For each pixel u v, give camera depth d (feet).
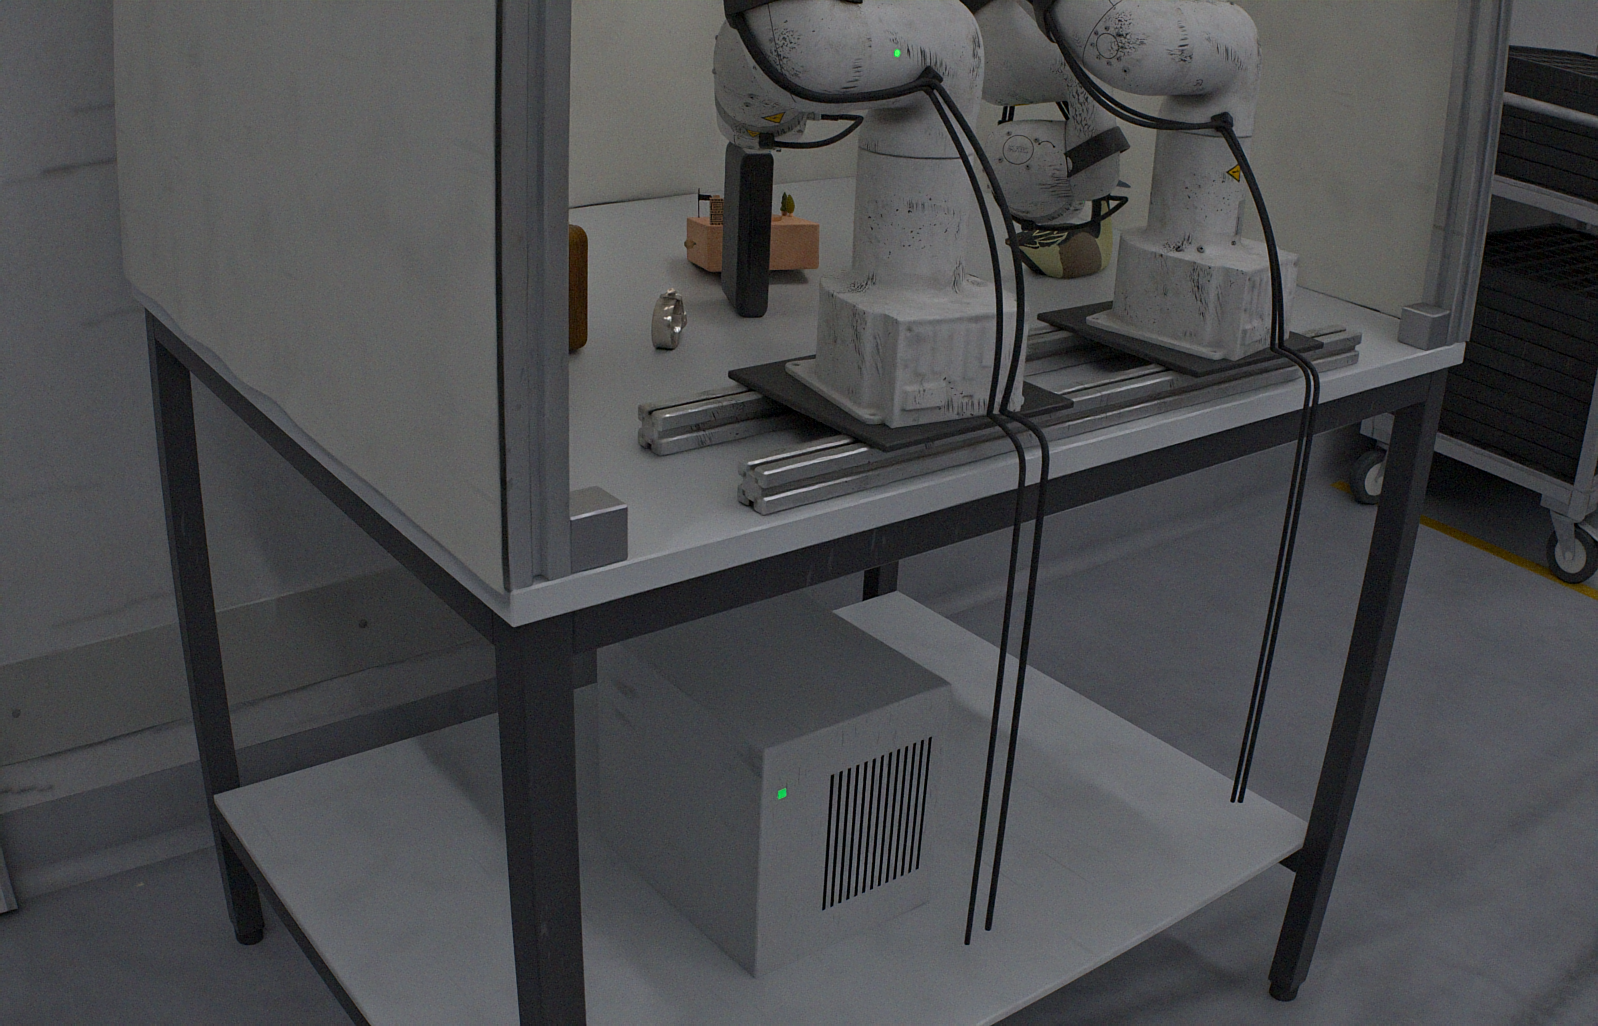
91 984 5.580
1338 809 5.527
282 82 3.348
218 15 3.645
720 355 4.294
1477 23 4.454
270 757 6.690
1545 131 9.128
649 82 5.957
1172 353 4.114
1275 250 3.916
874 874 5.062
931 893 5.351
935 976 4.934
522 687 3.055
